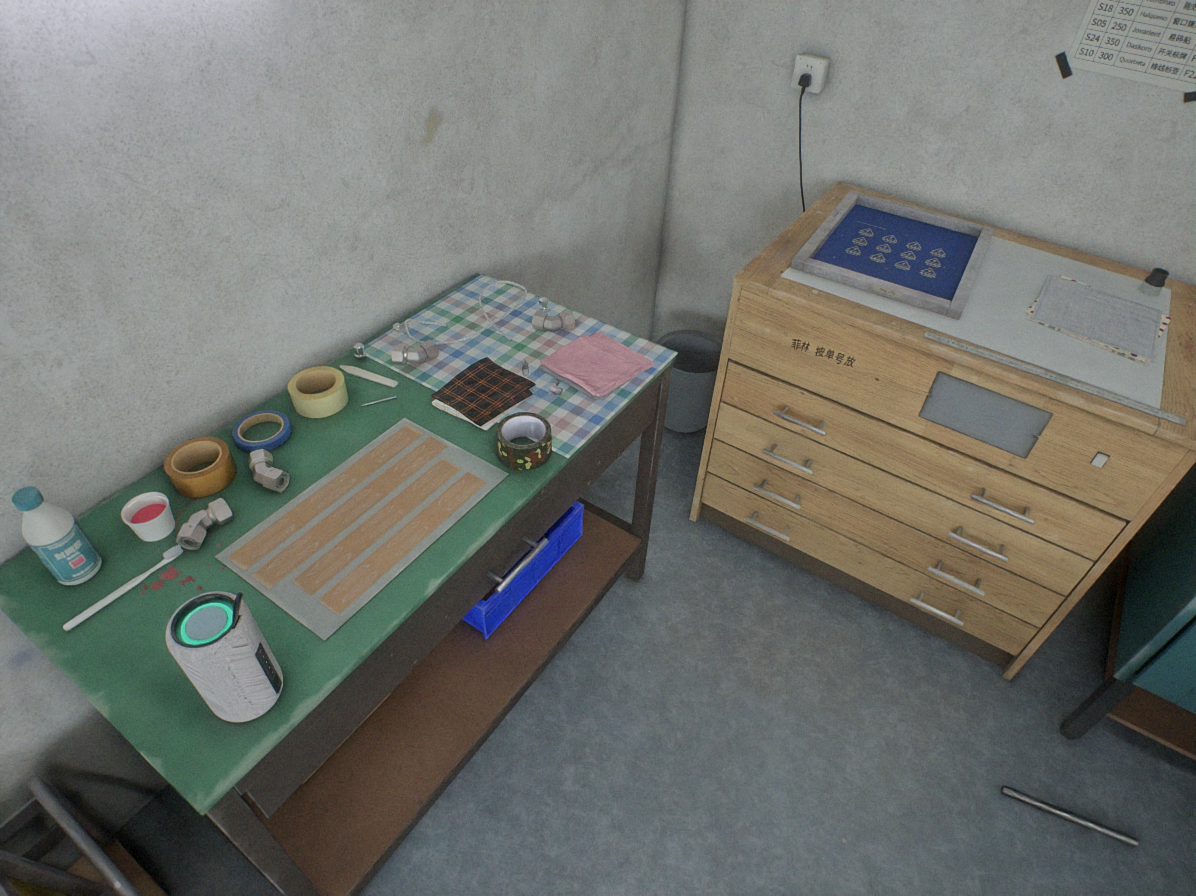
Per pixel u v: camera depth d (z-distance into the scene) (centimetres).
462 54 146.9
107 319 108.8
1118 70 163.2
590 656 191.4
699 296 269.0
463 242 172.0
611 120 203.5
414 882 149.9
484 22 148.2
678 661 191.4
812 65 197.3
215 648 80.9
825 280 168.0
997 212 195.6
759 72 210.7
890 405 164.6
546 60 169.5
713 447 204.3
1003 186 191.1
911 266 175.0
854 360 163.3
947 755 174.8
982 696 186.8
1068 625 204.2
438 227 162.6
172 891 146.0
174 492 121.6
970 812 164.8
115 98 97.1
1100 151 174.3
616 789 166.1
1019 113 179.6
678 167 243.6
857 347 161.1
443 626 119.8
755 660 192.5
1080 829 162.4
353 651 101.1
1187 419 135.2
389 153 141.9
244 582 108.8
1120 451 140.4
